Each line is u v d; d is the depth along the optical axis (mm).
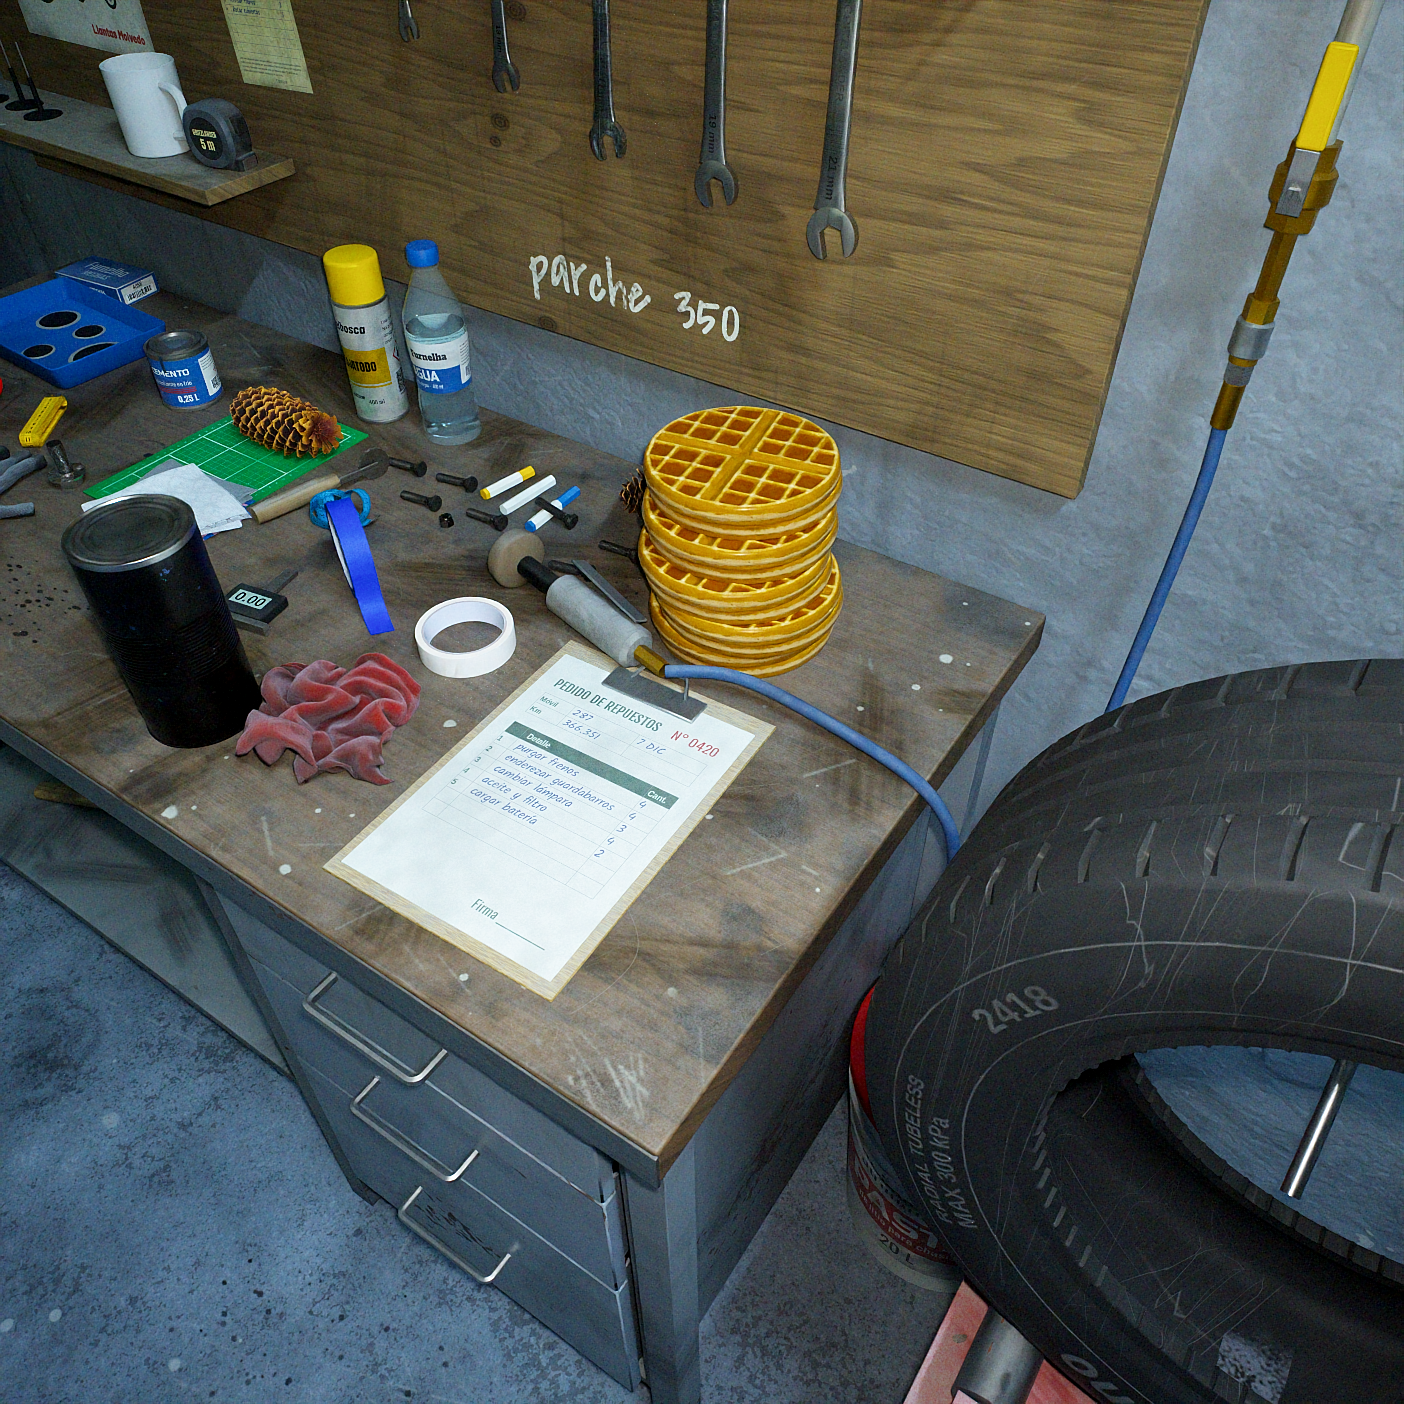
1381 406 867
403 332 1468
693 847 925
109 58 1334
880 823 943
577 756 993
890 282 1015
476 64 1131
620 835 928
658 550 1024
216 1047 1746
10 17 1515
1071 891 519
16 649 1106
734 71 982
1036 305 951
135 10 1367
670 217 1107
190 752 1005
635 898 885
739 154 1025
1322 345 866
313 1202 1574
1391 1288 793
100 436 1396
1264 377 903
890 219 980
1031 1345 820
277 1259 1519
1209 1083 1430
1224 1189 815
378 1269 1510
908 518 1183
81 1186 1591
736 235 1076
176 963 1644
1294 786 483
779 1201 1573
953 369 1029
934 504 1154
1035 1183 699
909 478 1153
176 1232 1545
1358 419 882
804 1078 1309
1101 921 512
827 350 1093
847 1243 1532
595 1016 813
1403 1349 817
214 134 1303
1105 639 1132
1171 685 1120
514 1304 1478
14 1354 1437
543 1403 1395
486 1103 953
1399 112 758
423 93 1191
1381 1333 826
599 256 1185
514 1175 1033
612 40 1031
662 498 981
